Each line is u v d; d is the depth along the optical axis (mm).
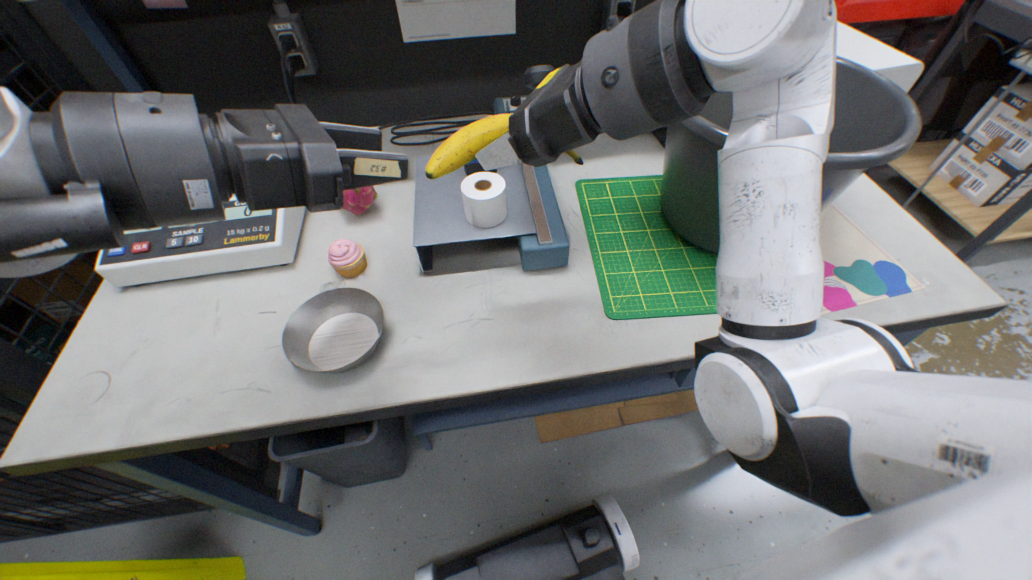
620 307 657
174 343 645
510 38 926
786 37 226
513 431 1455
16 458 539
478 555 1066
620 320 645
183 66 863
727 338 313
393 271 723
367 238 777
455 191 745
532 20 904
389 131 1005
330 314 661
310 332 642
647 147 930
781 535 1233
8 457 540
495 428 1464
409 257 743
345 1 822
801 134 292
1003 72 1878
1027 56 1404
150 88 858
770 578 102
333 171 296
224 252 683
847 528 138
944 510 78
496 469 1378
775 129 307
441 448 1427
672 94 293
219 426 559
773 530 1241
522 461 1392
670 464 1370
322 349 629
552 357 609
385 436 1151
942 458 187
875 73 608
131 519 1199
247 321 667
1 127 216
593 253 730
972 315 650
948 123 2090
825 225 758
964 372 1533
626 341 622
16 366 649
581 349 616
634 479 1345
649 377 1328
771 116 306
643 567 1196
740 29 232
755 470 284
